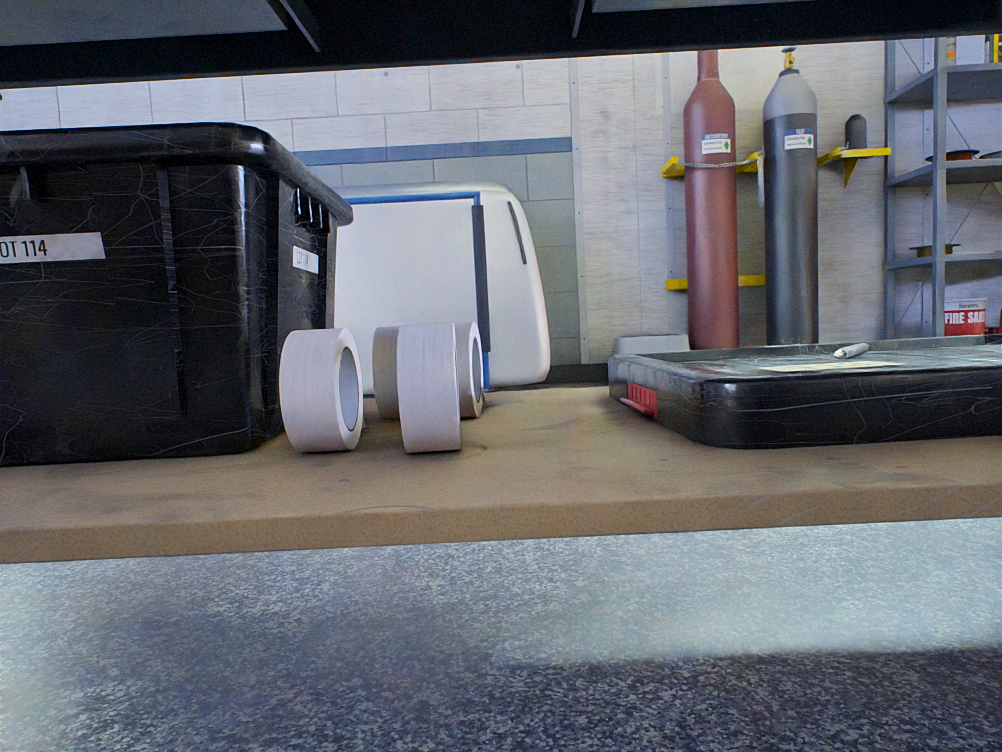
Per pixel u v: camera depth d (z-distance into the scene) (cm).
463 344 57.9
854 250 326.4
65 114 323.2
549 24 79.4
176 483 40.1
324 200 60.8
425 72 320.2
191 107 322.4
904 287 327.9
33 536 32.1
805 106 294.3
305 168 53.9
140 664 66.2
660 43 79.5
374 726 53.9
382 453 46.4
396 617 74.0
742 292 328.6
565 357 332.2
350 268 271.9
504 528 31.9
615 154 323.0
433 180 324.8
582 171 323.9
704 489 32.7
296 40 79.7
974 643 62.1
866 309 329.0
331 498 34.6
